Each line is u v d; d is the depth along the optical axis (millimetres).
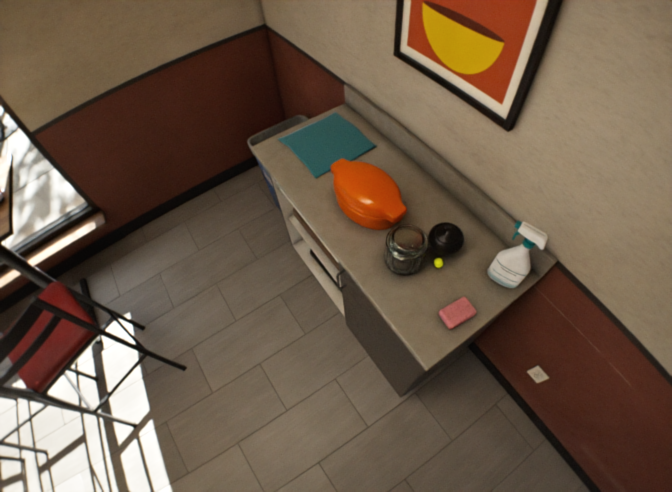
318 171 1347
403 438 1650
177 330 2004
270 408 1758
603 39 566
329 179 1329
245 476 1589
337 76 1539
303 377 1835
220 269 2207
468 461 1571
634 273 774
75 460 1618
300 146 1427
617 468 1169
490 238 1156
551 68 701
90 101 1623
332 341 1931
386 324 1154
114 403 1786
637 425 979
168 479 1581
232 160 2499
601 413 1129
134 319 2052
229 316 2037
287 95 2205
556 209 906
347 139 1436
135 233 2402
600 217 792
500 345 1557
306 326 1983
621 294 839
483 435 1629
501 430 1633
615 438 1111
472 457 1579
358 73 1383
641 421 955
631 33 514
